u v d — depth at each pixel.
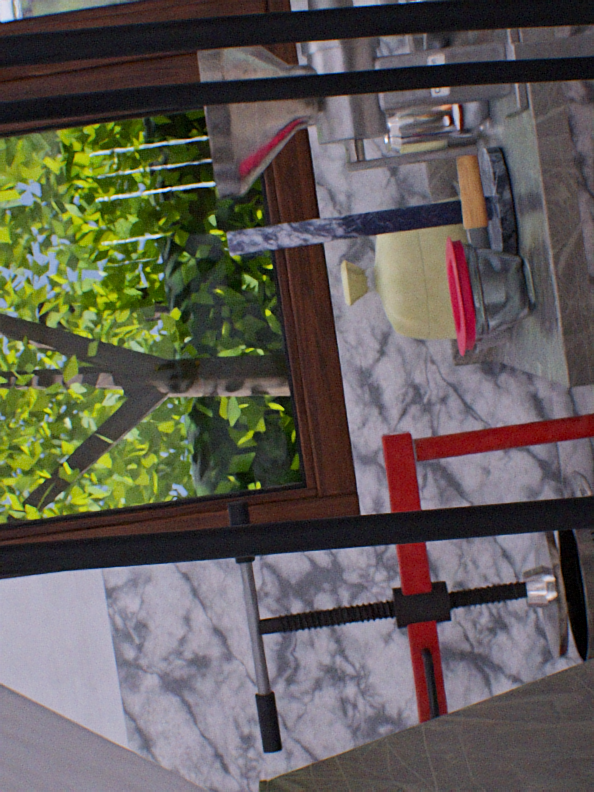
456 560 2.776
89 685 2.783
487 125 2.424
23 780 0.065
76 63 2.700
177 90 0.536
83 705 2.785
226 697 2.785
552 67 0.540
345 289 2.520
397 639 2.782
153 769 0.074
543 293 2.133
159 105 0.537
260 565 2.773
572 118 2.737
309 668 2.783
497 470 2.768
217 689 2.784
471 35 2.248
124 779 0.071
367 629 2.781
